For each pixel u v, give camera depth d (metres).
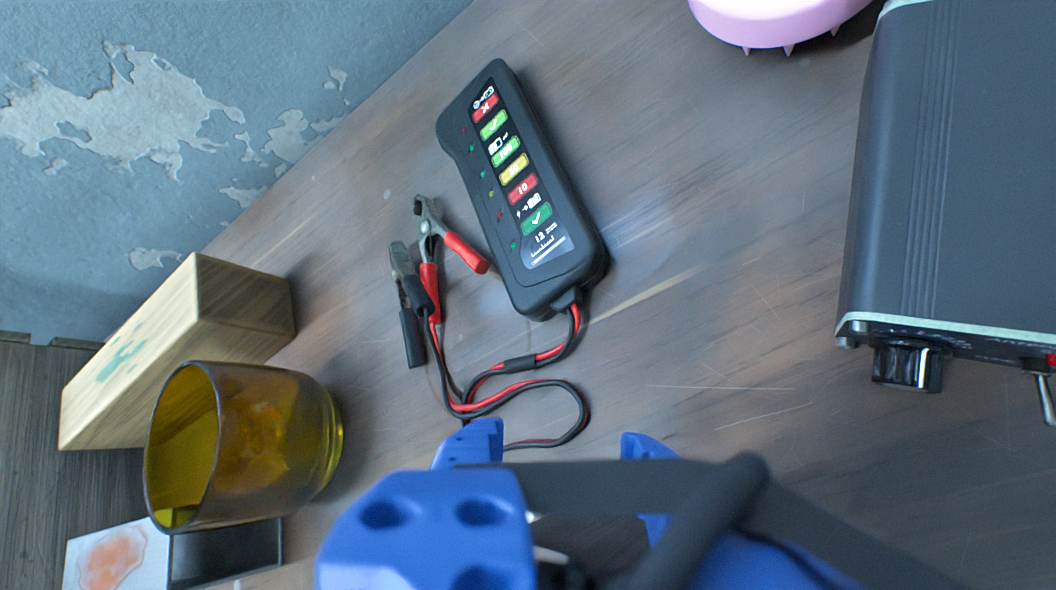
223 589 0.331
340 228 0.335
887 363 0.142
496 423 0.117
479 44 0.295
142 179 0.352
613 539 0.133
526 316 0.226
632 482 0.054
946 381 0.155
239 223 0.409
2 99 0.276
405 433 0.270
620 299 0.218
